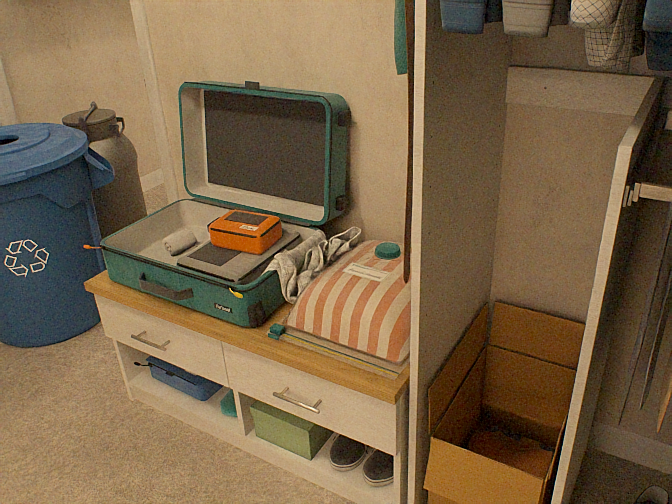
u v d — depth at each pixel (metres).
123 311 1.720
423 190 1.080
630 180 0.913
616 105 1.289
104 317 1.793
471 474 1.348
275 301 1.539
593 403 1.507
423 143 1.034
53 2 2.866
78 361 2.178
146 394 1.910
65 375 2.110
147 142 3.563
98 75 3.174
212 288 1.483
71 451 1.793
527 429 1.743
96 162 2.203
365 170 1.727
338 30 1.577
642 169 0.930
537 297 1.616
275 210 1.785
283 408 1.519
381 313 1.347
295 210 1.790
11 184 1.932
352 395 1.359
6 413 1.949
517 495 1.299
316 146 1.720
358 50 1.572
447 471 1.377
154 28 1.909
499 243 1.605
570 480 1.358
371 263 1.482
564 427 1.248
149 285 1.556
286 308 1.570
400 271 1.449
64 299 2.213
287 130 1.755
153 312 1.606
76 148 2.099
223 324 1.518
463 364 1.530
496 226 1.588
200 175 1.974
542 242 1.539
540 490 1.273
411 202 1.215
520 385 1.687
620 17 0.801
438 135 1.087
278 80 1.747
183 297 1.524
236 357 1.528
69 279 2.202
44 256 2.104
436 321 1.312
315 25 1.606
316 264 1.601
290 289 1.504
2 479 1.706
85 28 3.046
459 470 1.362
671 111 1.202
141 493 1.647
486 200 1.451
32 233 2.048
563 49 1.313
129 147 2.810
